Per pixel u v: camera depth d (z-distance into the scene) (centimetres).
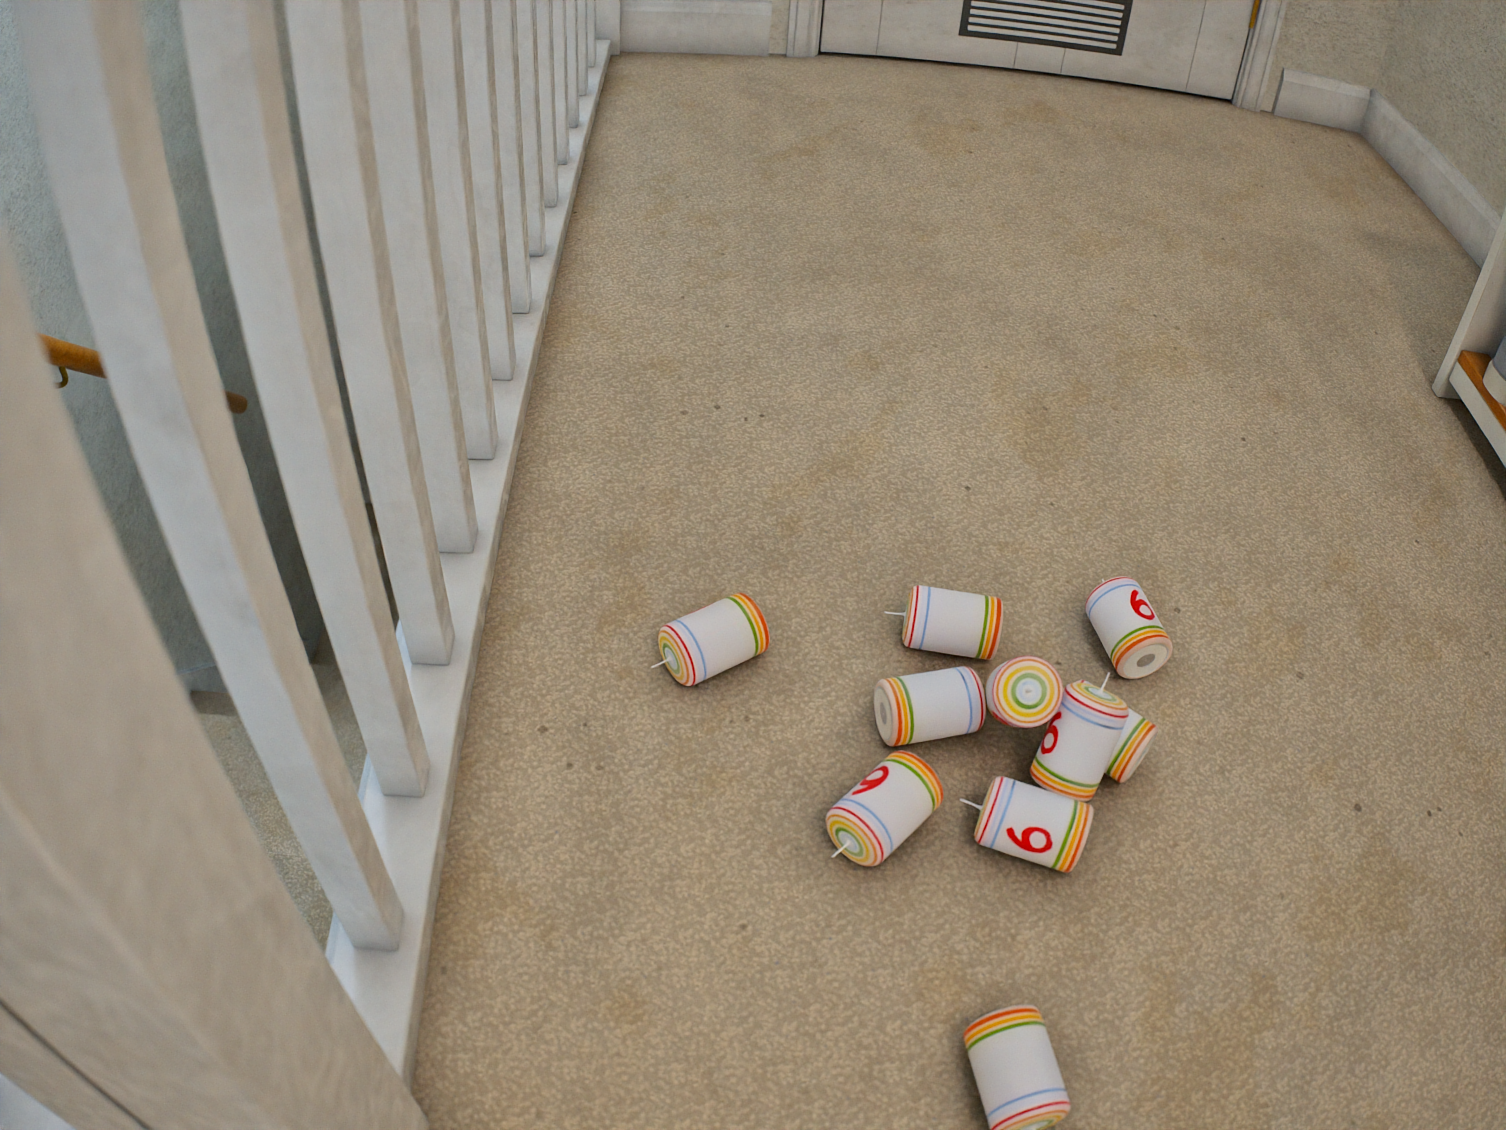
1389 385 131.6
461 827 82.2
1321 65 188.4
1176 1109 68.6
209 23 40.3
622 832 82.9
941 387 123.3
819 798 86.0
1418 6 169.8
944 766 88.6
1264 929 78.6
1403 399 129.7
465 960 74.7
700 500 108.5
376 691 71.2
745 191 152.8
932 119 175.0
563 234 139.1
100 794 27.7
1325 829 85.1
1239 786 88.0
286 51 268.5
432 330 81.0
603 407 117.6
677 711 91.0
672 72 183.0
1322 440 121.9
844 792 86.5
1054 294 138.9
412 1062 68.1
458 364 98.2
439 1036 70.6
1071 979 75.9
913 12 186.1
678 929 77.6
